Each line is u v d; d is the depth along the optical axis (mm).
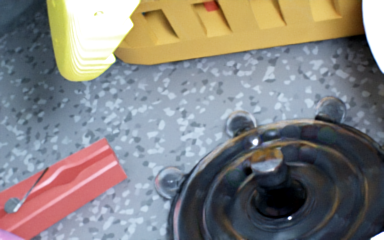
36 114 352
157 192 313
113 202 316
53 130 344
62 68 164
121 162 325
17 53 375
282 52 332
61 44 158
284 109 317
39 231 317
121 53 341
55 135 342
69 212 318
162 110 333
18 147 345
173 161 318
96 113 342
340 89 314
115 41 157
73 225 316
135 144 328
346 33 320
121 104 341
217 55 340
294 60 328
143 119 334
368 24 182
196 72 339
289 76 324
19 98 360
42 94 357
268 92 323
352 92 312
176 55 337
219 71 336
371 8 186
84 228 313
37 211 311
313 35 322
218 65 337
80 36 151
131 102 340
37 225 314
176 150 321
